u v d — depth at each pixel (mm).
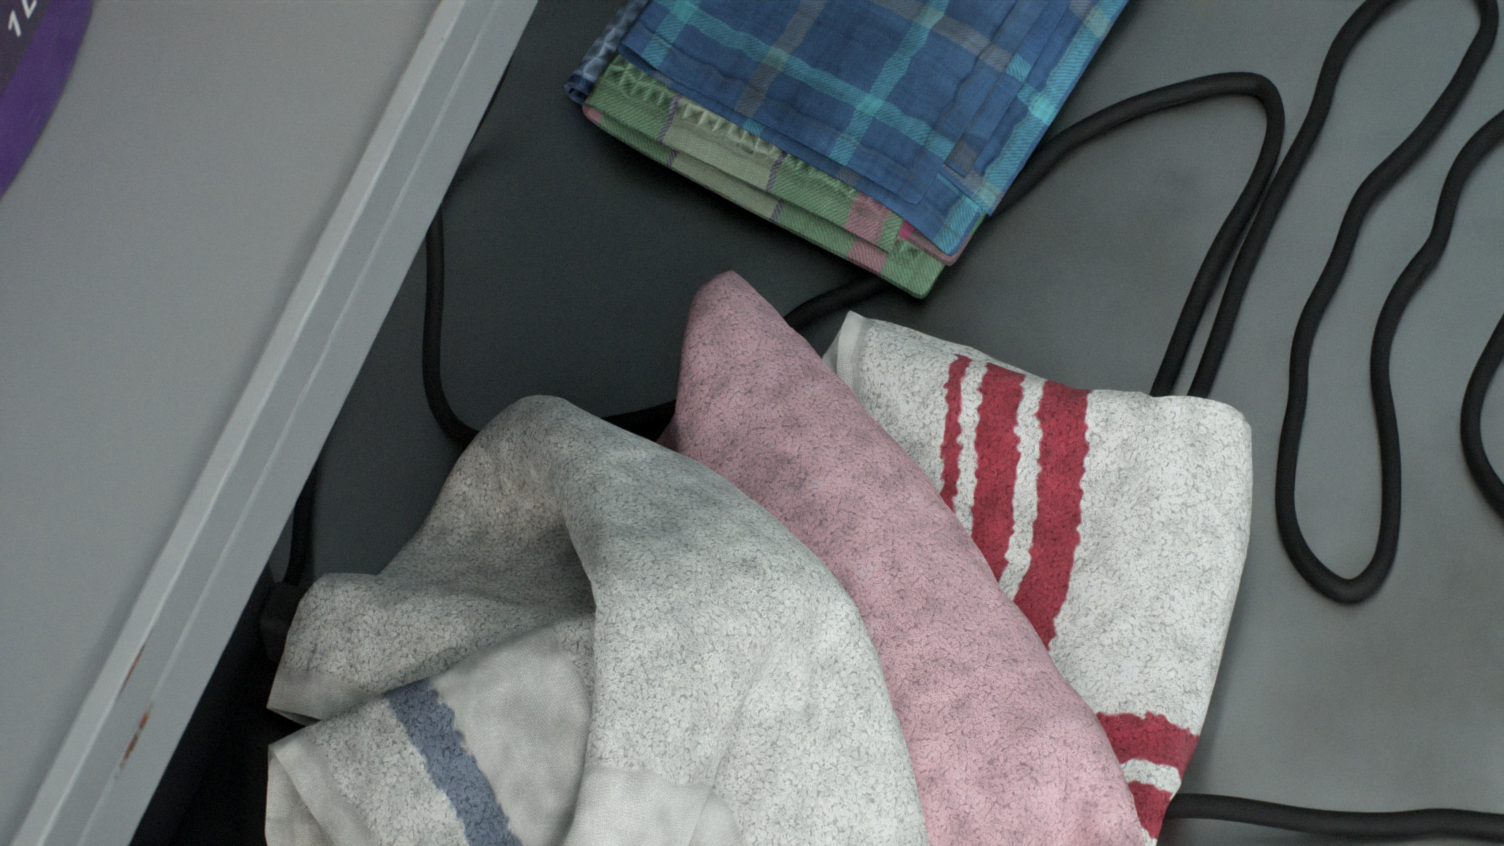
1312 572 1071
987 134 1172
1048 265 1159
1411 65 1196
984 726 976
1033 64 1189
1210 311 1141
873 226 1155
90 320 668
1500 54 1195
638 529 977
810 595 966
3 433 654
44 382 660
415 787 980
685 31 1201
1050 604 1037
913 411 1080
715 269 1171
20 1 674
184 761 1014
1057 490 1056
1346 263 1146
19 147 684
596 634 944
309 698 1019
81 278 675
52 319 669
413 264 1184
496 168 1206
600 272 1175
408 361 1160
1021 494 1059
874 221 1156
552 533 1062
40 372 662
